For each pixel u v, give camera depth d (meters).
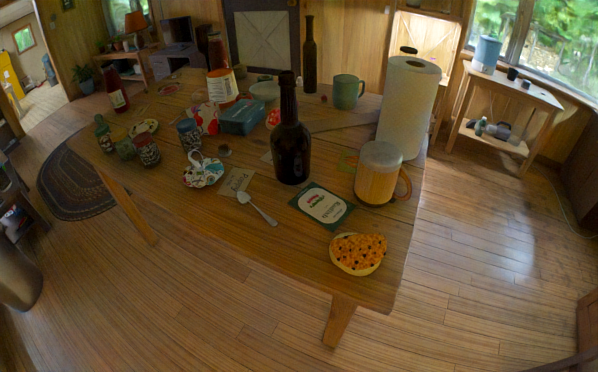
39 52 4.450
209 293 1.084
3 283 0.659
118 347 0.827
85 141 0.726
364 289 0.386
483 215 1.396
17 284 0.753
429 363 0.833
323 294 1.096
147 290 1.063
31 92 4.449
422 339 0.914
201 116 0.685
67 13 2.360
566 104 1.378
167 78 1.093
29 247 1.128
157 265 1.171
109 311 0.947
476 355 0.820
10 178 1.045
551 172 1.698
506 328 0.881
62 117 2.652
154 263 1.177
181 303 1.035
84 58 3.016
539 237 1.235
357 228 0.474
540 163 1.787
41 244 1.166
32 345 0.682
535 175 1.668
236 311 1.029
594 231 1.185
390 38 1.535
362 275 0.400
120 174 0.588
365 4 1.721
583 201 1.226
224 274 1.161
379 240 0.380
